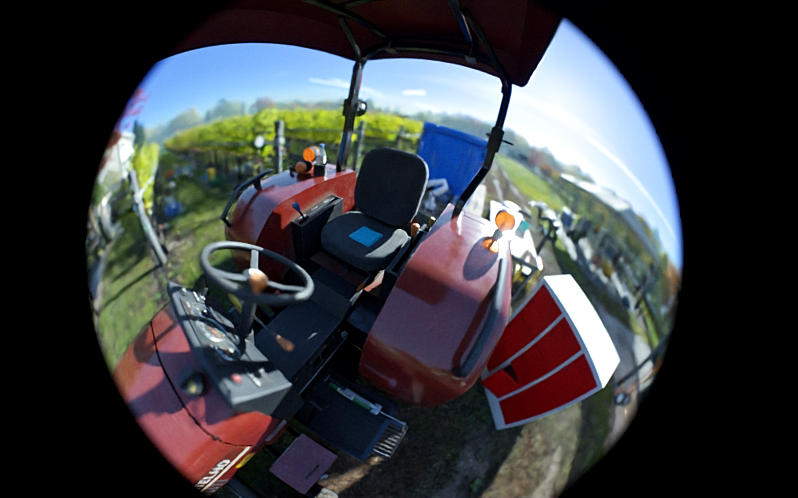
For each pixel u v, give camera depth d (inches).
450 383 22.56
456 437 42.78
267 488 18.26
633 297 134.60
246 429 11.24
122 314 29.72
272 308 46.69
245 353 18.33
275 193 38.70
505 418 42.32
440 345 23.67
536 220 229.39
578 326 29.28
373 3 13.59
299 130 218.23
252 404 12.28
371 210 49.12
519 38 12.35
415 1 11.86
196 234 94.15
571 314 32.26
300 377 31.50
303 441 20.97
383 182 46.06
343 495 23.88
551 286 39.61
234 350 16.72
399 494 25.89
